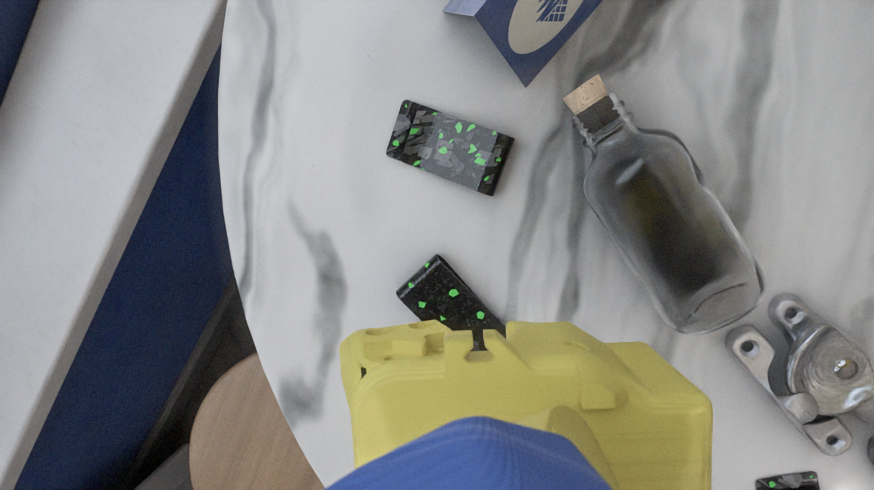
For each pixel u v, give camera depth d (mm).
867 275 222
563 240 237
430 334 114
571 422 67
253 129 247
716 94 217
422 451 51
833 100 212
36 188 482
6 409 533
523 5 182
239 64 243
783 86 213
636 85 221
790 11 208
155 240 642
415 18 228
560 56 223
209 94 568
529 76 222
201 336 996
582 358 97
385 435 98
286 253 256
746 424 241
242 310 1085
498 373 96
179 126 477
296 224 253
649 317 238
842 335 216
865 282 223
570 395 96
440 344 115
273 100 244
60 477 788
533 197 235
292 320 262
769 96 215
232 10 239
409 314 253
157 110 452
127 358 761
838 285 224
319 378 266
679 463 97
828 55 209
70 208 481
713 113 219
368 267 252
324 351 263
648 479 98
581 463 52
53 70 459
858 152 214
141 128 457
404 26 229
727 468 246
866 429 234
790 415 220
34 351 515
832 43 208
